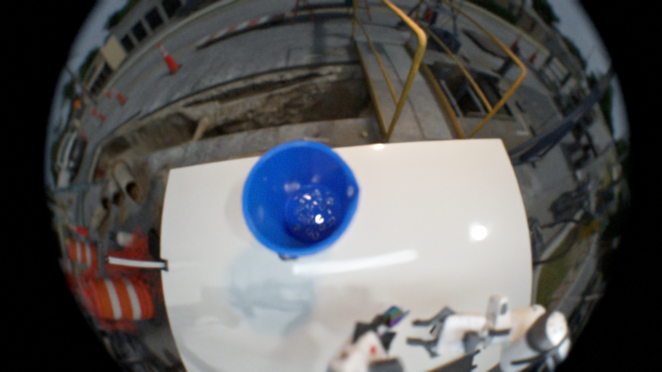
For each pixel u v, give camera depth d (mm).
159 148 2940
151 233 1140
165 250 532
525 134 1798
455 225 587
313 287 518
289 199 636
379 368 145
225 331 417
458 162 694
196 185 666
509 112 2022
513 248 515
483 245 542
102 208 1107
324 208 614
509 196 617
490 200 617
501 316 169
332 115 3008
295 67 2283
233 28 2913
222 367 320
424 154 710
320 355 404
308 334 443
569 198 1237
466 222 588
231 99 2467
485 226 574
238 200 641
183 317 407
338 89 2599
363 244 577
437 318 246
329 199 623
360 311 481
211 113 2417
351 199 410
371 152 716
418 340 235
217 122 2463
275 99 2515
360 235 589
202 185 666
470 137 1489
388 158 704
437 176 670
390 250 565
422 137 1657
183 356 288
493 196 623
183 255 535
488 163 690
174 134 2759
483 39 2980
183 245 553
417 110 1800
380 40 2474
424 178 668
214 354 349
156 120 2305
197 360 303
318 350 414
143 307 702
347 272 539
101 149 2424
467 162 693
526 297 387
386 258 554
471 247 545
